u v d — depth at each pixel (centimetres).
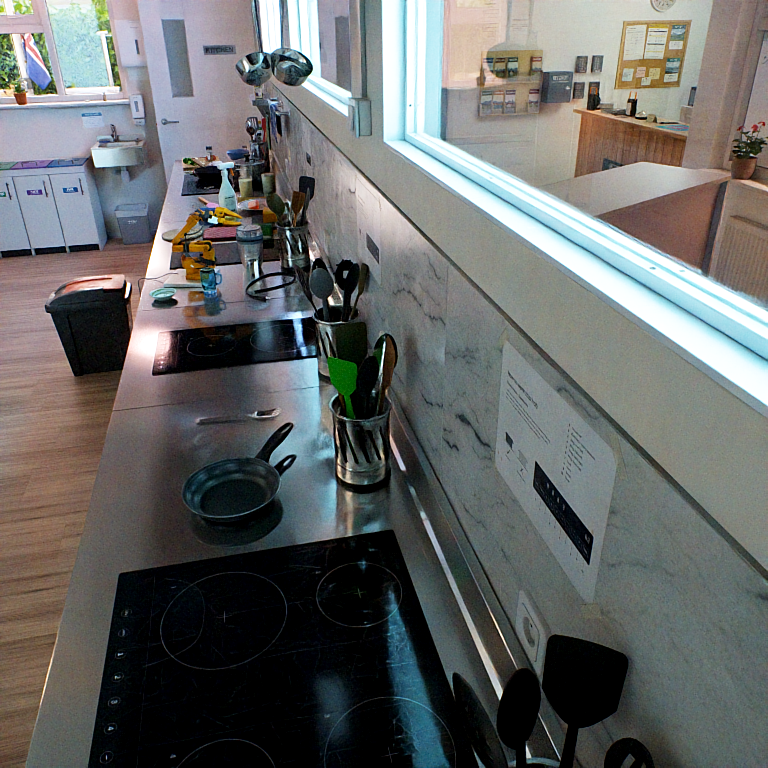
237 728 95.9
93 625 113.4
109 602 117.8
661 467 58.9
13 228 561.6
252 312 233.9
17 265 556.2
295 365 197.6
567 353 74.0
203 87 560.1
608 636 70.5
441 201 112.0
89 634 111.7
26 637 218.2
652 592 61.2
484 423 101.2
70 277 527.6
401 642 108.8
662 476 57.9
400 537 131.5
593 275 69.1
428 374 129.9
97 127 577.1
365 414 137.5
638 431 62.0
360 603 116.2
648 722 64.5
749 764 50.7
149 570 123.9
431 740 93.9
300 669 104.5
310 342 210.3
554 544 80.9
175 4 528.2
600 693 67.7
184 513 138.9
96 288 358.9
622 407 64.2
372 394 147.3
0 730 189.4
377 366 132.3
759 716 49.0
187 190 402.2
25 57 917.6
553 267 75.0
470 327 102.3
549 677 69.4
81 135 577.3
